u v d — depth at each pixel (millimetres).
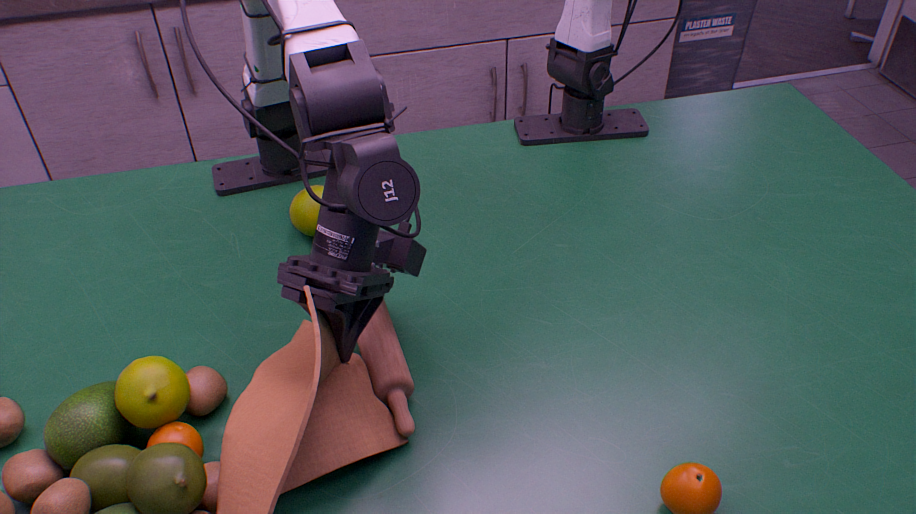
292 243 972
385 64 1891
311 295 626
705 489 645
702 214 1011
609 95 2127
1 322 869
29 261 950
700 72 2314
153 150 1874
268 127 994
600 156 1119
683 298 889
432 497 693
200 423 759
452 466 718
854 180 1067
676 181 1069
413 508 685
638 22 2011
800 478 705
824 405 769
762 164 1099
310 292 624
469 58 1941
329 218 674
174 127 1850
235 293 902
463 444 737
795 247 957
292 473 674
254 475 587
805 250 953
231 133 1899
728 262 937
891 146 2748
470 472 713
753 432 745
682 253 950
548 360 818
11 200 1049
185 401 707
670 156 1117
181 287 911
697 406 769
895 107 2959
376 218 612
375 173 605
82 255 958
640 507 684
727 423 753
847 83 3110
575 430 748
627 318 865
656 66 2106
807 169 1089
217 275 927
